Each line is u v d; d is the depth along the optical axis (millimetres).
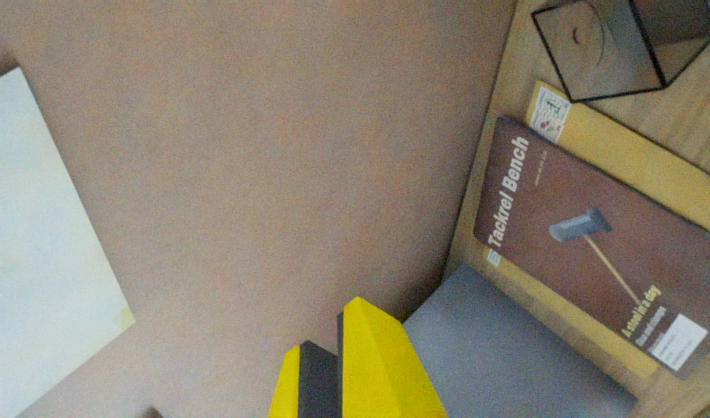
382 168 611
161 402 549
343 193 579
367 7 443
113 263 398
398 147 610
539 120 667
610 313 751
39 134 299
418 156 659
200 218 439
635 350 767
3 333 357
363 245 686
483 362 841
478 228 832
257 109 417
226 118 399
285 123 449
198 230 445
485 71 661
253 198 474
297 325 677
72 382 437
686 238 616
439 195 775
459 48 586
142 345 476
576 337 842
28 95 283
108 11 294
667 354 723
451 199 817
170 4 318
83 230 357
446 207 821
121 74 320
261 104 417
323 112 478
